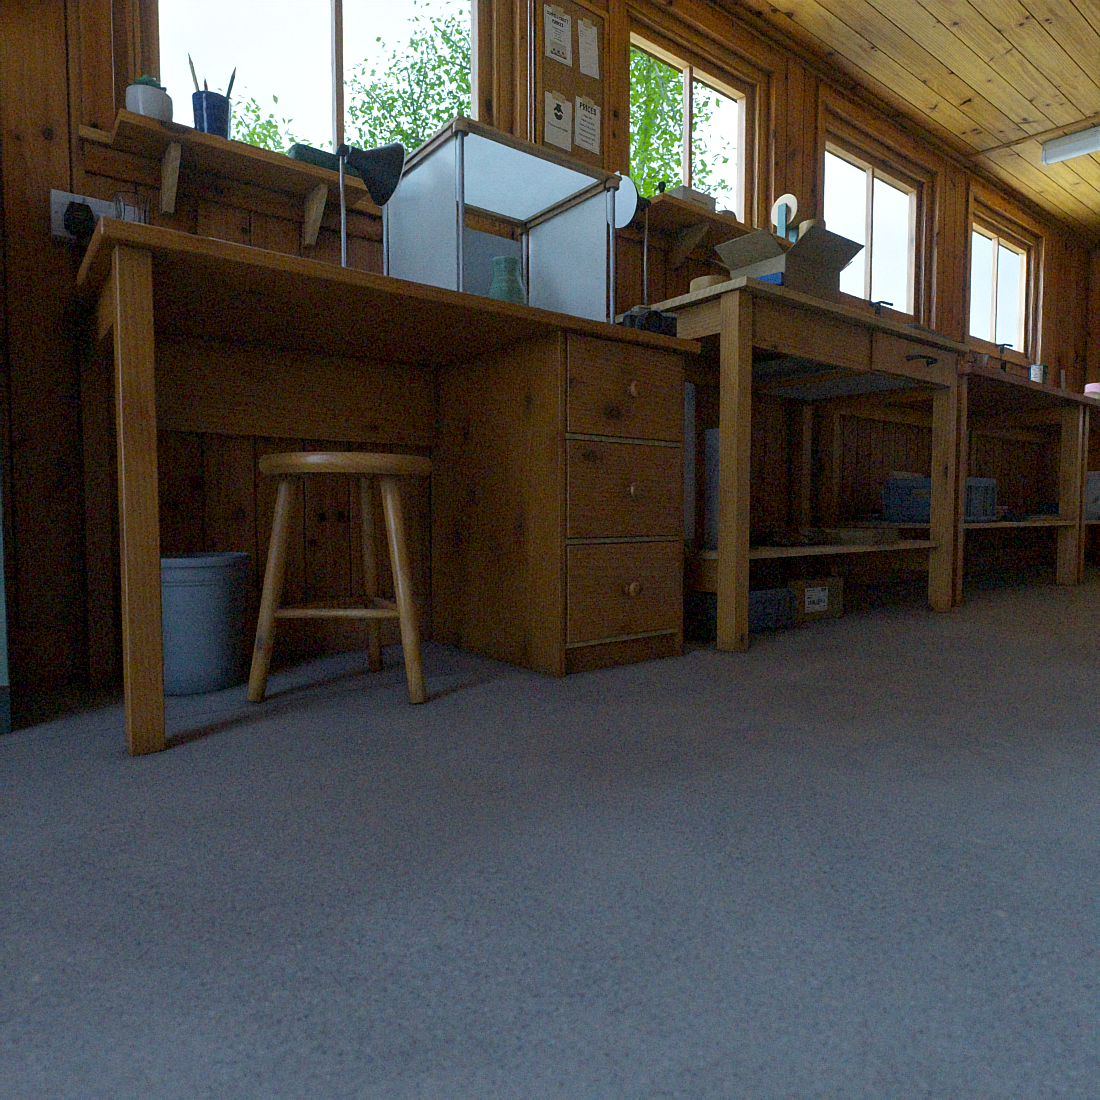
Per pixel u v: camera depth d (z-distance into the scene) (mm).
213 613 1388
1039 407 3401
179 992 527
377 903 646
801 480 2886
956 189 3742
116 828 799
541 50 2094
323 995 524
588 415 1523
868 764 998
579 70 2190
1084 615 2408
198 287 1192
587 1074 450
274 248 1678
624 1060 462
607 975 546
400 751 1053
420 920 619
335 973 548
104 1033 486
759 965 558
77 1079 446
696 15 2491
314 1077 448
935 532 2485
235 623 1437
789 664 1646
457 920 619
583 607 1536
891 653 1771
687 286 2539
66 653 1448
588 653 1577
